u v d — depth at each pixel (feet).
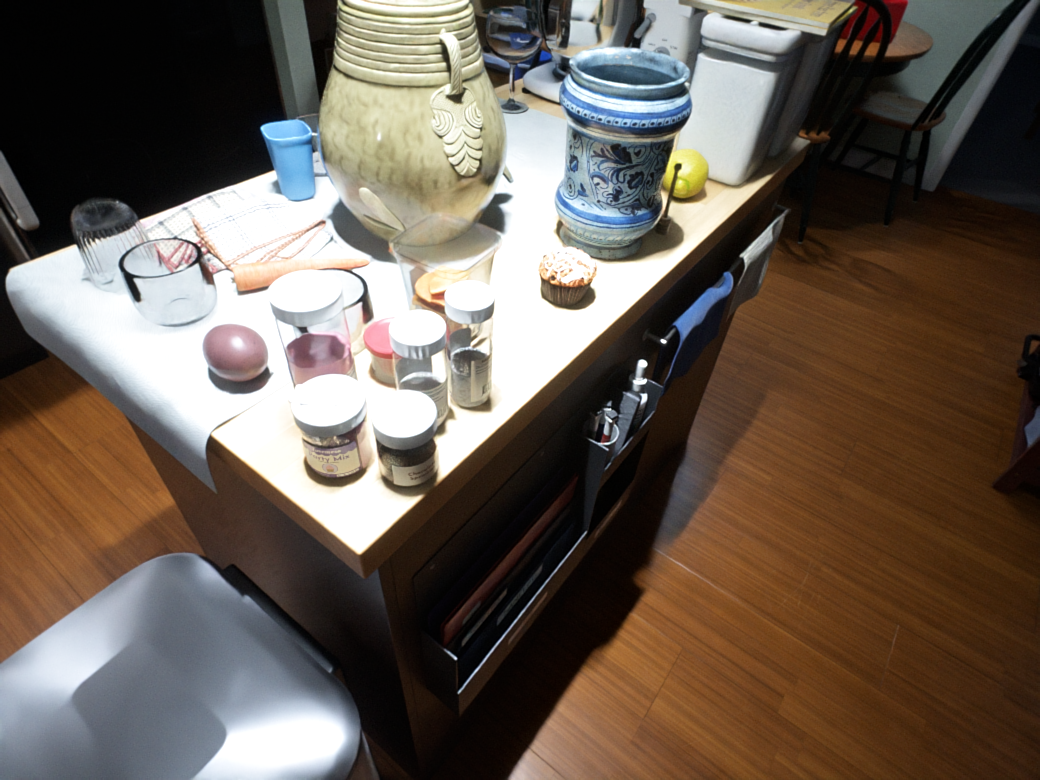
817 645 4.695
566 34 3.955
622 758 4.048
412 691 2.765
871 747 4.198
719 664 4.540
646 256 2.895
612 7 3.808
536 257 2.824
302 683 2.285
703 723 4.237
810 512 5.601
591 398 2.900
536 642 4.567
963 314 8.101
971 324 7.946
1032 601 5.092
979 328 7.892
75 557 4.810
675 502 5.580
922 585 5.131
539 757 4.020
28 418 5.784
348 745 2.189
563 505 3.023
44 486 5.258
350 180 2.429
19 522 4.996
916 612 4.951
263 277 2.445
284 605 3.294
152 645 2.324
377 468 1.891
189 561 2.617
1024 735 4.321
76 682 2.214
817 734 4.235
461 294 1.840
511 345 2.359
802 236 9.103
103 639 2.332
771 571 5.132
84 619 2.398
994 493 5.909
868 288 8.406
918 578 5.177
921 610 4.965
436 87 2.259
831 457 6.106
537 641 4.573
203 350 2.024
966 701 4.465
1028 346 6.565
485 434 2.021
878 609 4.946
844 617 4.877
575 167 2.612
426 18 2.146
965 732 4.309
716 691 4.398
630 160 2.480
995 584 5.185
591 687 4.361
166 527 5.053
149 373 2.100
